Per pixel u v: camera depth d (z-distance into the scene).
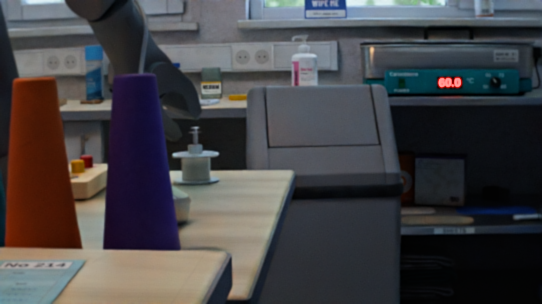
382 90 2.006
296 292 1.885
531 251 2.914
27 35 2.891
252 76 2.905
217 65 2.866
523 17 2.896
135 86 0.741
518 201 2.727
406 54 2.415
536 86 2.840
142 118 0.743
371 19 2.803
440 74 2.362
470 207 2.631
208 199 1.056
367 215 1.875
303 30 2.873
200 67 2.871
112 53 1.044
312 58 2.433
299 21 2.820
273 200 1.042
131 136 0.742
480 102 2.309
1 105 0.871
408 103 2.324
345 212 1.871
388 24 2.801
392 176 1.869
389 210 1.878
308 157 1.880
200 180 1.188
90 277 0.459
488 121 2.867
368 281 1.895
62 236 0.731
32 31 2.887
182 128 2.922
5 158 0.876
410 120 2.886
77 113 2.350
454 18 2.784
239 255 0.756
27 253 0.516
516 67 2.397
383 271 1.894
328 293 1.891
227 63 2.863
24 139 0.718
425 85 2.368
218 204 1.019
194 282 0.449
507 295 2.584
